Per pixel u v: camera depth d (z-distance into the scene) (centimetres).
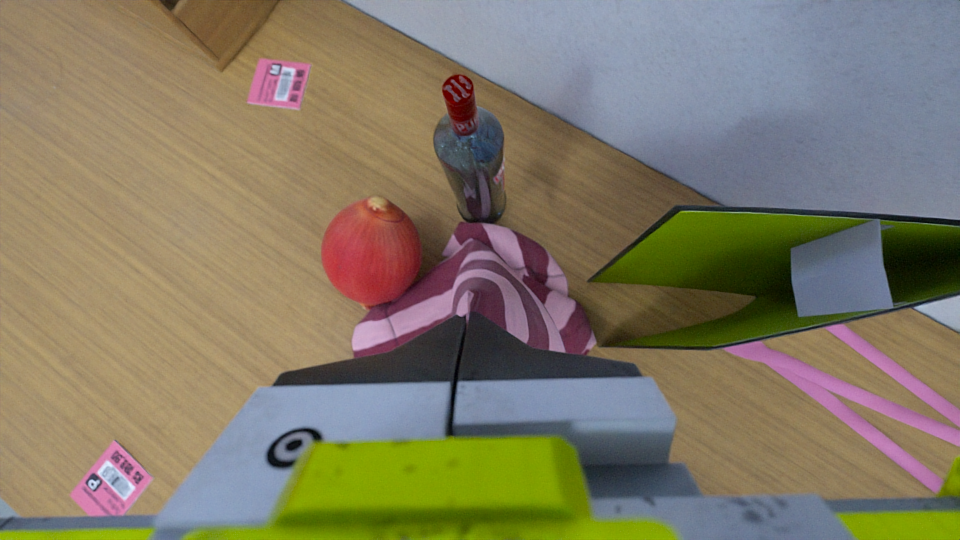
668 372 30.2
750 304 29.9
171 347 33.1
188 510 5.5
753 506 5.5
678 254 21.1
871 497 27.8
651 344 20.5
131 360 33.1
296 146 35.7
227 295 33.6
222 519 5.4
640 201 32.7
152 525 7.0
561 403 7.2
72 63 39.0
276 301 33.2
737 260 21.4
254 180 35.4
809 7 17.0
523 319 17.8
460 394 7.5
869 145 20.8
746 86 21.9
